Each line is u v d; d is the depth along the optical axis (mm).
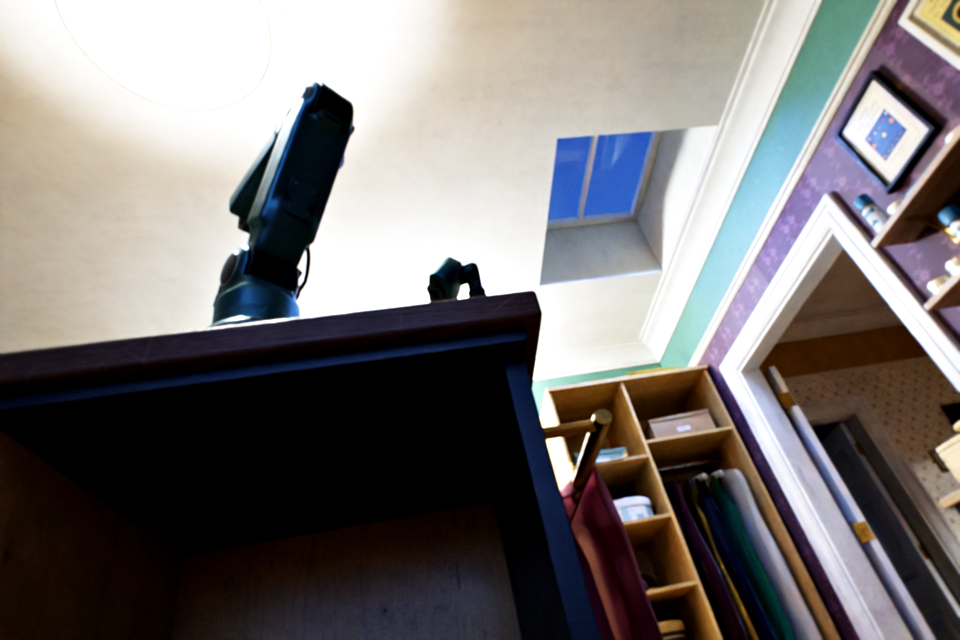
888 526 3786
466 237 2970
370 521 676
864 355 4262
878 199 2045
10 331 2861
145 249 2629
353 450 528
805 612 2653
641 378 3344
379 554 657
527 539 459
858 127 2074
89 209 2411
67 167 2247
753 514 2967
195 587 626
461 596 634
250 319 554
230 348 405
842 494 2710
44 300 2748
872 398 4028
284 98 2201
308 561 649
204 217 2556
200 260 2743
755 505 2963
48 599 423
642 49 2334
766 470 2983
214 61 1648
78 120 2113
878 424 3871
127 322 2971
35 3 1803
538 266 3260
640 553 3283
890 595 2523
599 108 2514
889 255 2033
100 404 400
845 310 4355
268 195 633
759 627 2713
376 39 2095
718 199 3008
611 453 3150
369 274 3043
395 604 626
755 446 3053
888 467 3724
